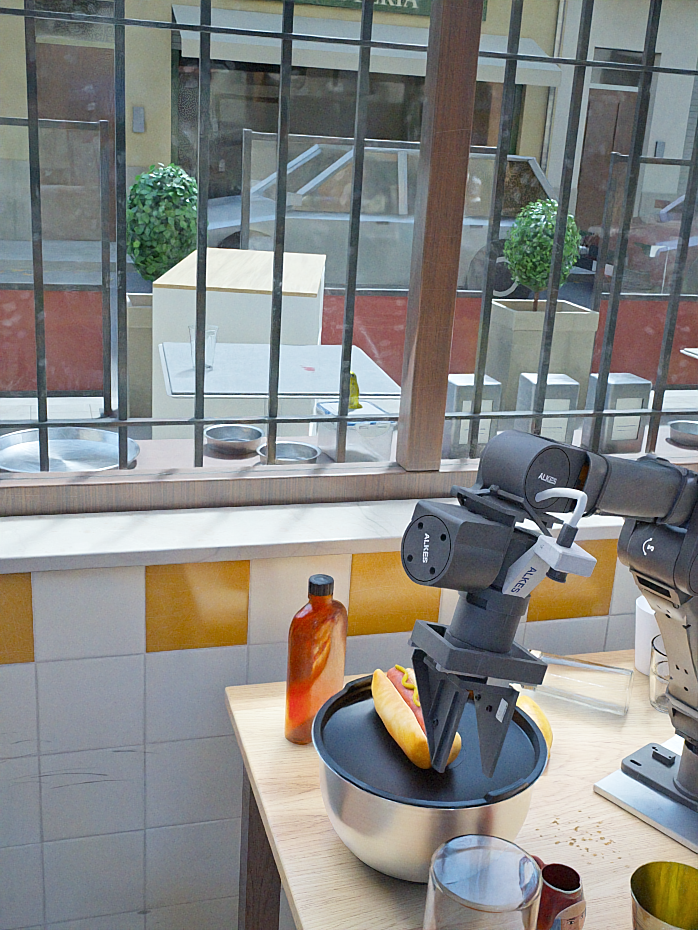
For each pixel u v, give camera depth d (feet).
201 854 5.275
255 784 4.004
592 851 3.727
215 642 4.914
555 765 4.228
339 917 3.338
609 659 5.129
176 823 5.174
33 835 4.967
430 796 3.335
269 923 4.853
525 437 2.850
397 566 5.061
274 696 4.604
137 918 5.289
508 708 2.875
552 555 2.631
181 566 4.739
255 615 4.927
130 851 5.150
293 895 3.426
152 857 5.197
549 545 2.651
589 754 4.319
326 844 3.674
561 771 4.190
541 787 4.078
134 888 5.226
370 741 3.620
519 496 2.798
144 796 5.077
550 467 2.817
